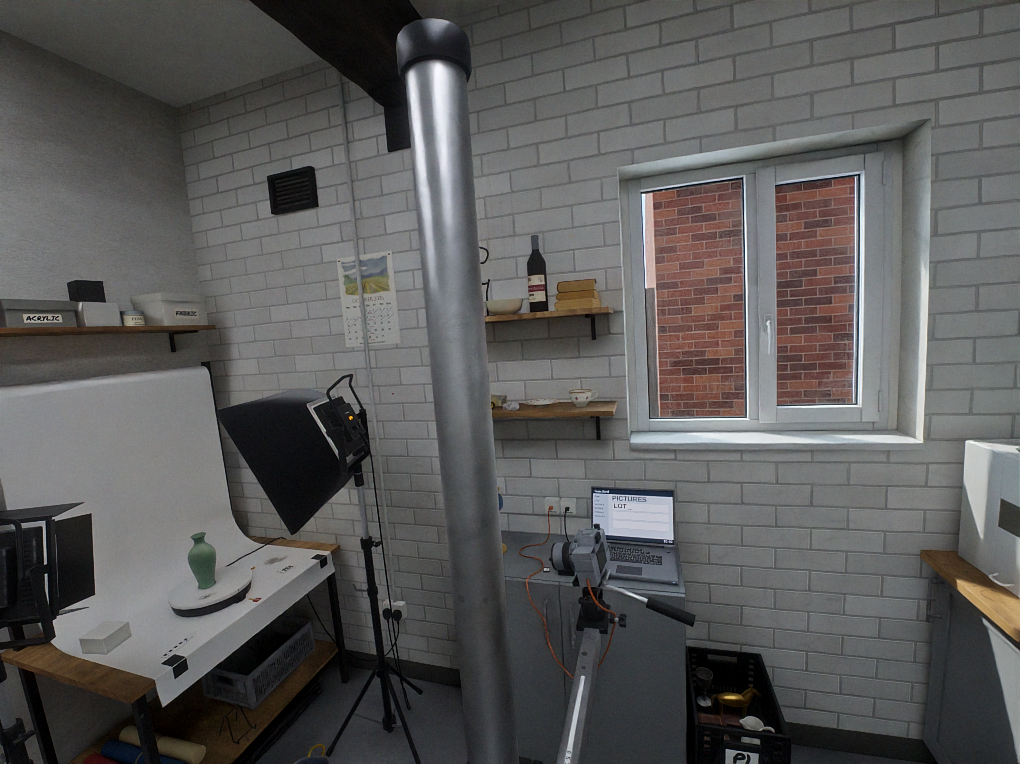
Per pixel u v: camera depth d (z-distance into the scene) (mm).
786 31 1456
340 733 1854
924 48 1354
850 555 1614
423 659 2252
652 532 1734
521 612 1615
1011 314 1380
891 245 1585
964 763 1351
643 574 1546
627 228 1850
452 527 535
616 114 1648
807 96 1465
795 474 1634
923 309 1470
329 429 1623
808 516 1639
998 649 1218
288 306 2202
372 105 1929
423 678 2261
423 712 2066
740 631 1768
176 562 1995
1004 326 1390
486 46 1752
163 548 1977
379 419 2133
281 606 1848
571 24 1650
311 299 2156
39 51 1698
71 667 1423
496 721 560
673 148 1608
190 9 1599
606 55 1630
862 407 1663
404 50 468
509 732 574
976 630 1308
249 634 1690
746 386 1819
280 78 2045
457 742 1896
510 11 1707
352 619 2354
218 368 2394
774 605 1716
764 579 1715
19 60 1638
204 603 1668
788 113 1488
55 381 1651
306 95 2017
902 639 1597
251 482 2435
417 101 476
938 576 1480
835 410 1691
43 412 1590
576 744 739
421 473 2105
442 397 515
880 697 1645
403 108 1876
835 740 1708
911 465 1519
